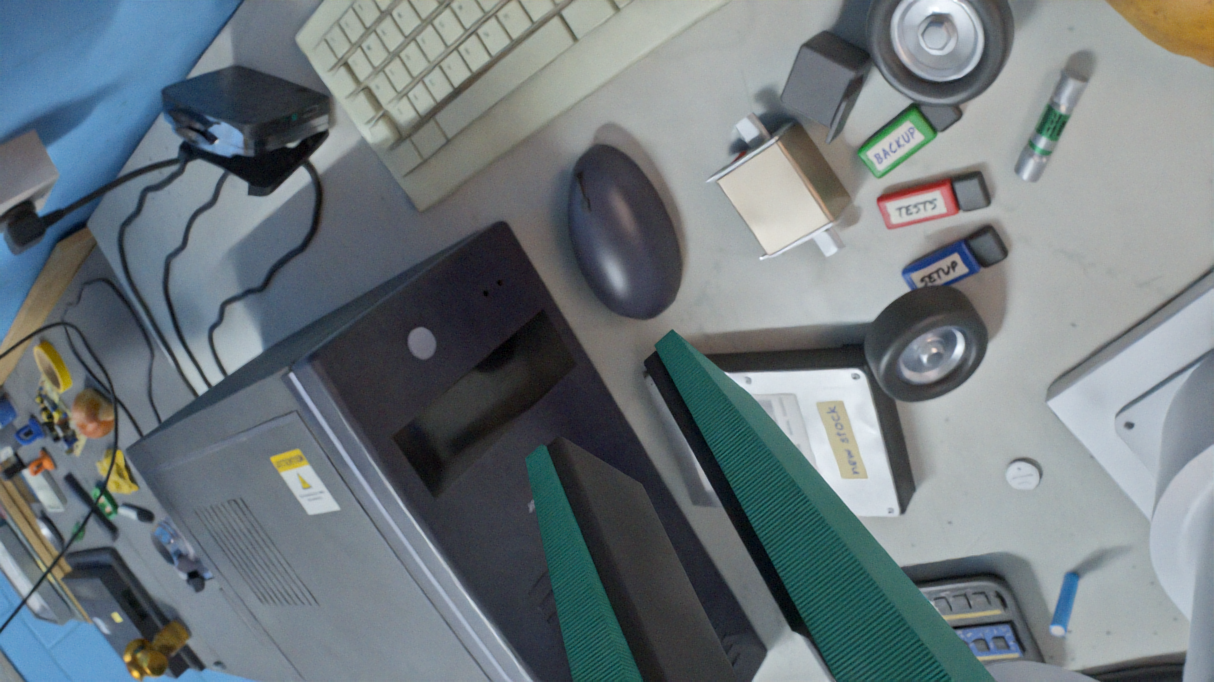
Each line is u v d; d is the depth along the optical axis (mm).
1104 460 421
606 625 73
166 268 875
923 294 417
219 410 562
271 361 599
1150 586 456
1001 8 323
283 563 638
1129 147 356
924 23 345
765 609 643
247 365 760
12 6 403
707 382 80
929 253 438
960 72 345
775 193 435
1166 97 336
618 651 71
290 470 544
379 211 648
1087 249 390
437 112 544
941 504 510
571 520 83
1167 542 341
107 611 1853
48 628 2722
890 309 422
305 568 617
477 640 517
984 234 409
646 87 477
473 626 511
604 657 71
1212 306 354
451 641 545
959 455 487
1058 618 454
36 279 1108
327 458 506
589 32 453
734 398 81
